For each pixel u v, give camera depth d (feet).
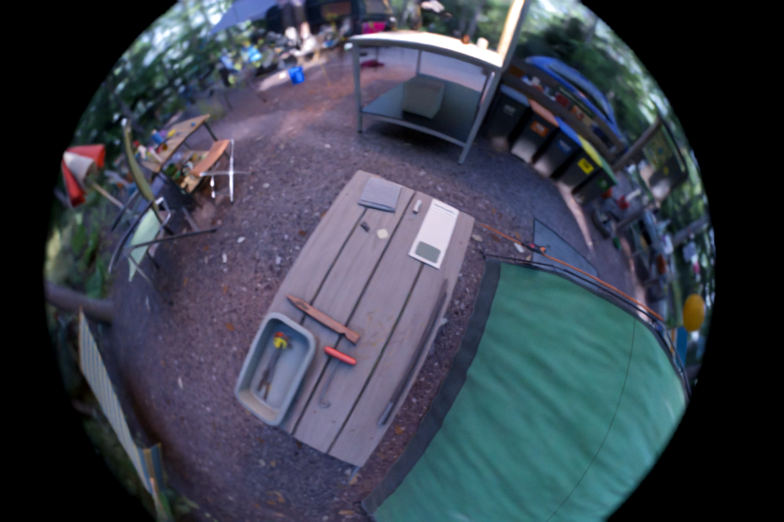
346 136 4.520
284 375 1.494
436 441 2.070
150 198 1.770
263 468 2.101
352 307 1.712
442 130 3.651
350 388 1.499
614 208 4.305
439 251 1.867
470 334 2.864
